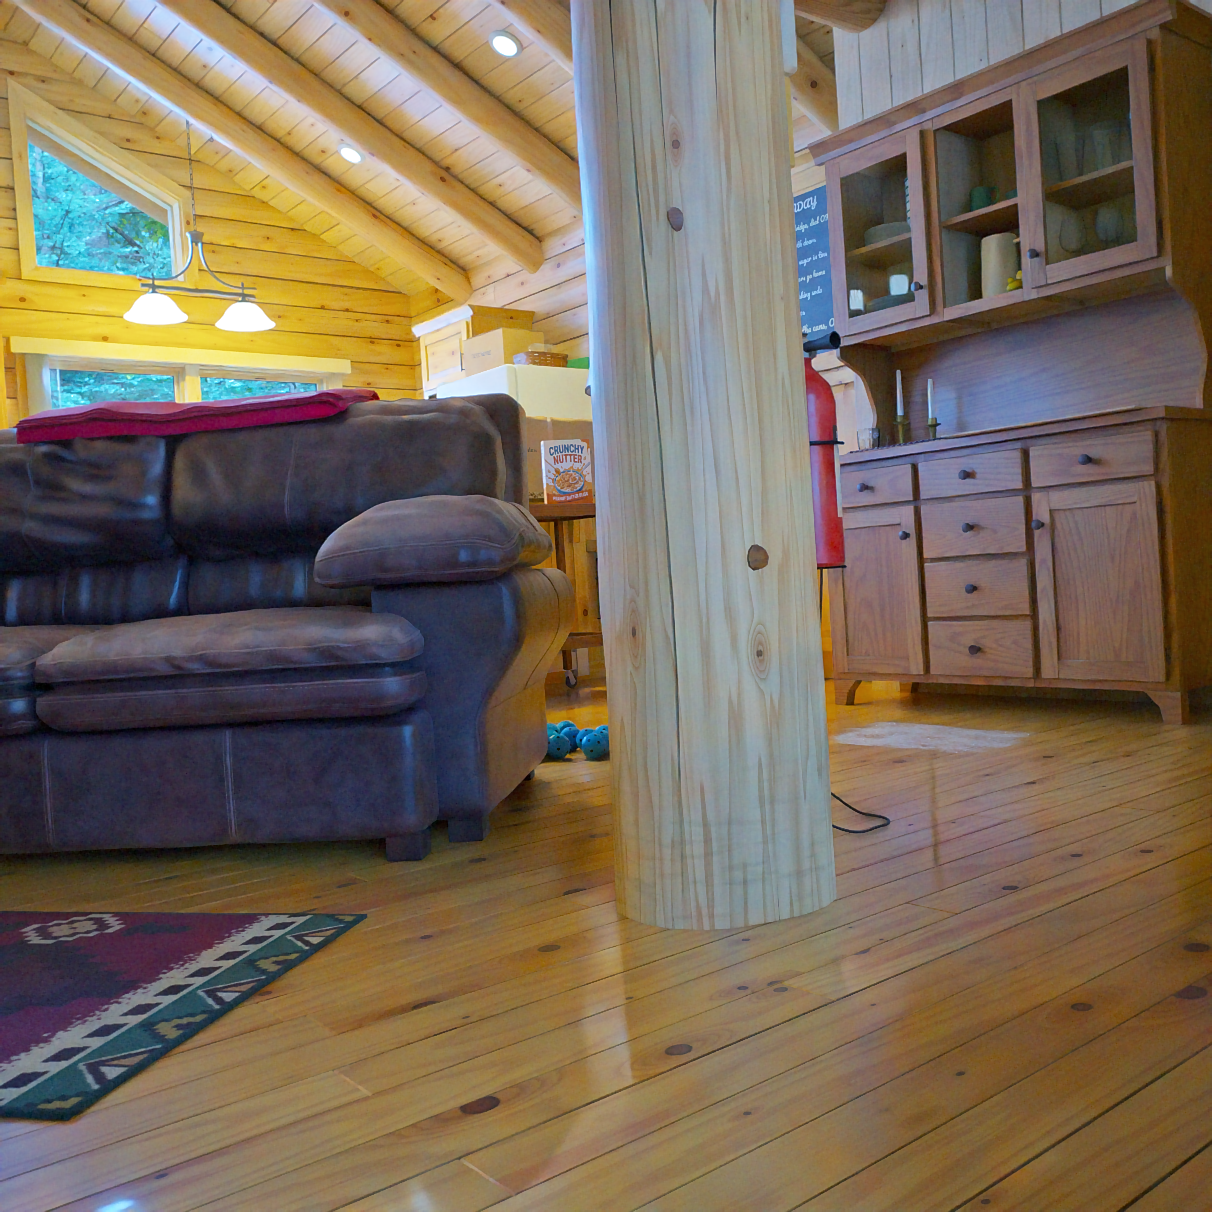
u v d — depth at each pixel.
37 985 1.585
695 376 1.650
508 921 1.767
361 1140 1.093
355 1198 0.988
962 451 3.707
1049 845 2.012
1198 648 3.290
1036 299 3.613
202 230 7.773
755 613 1.670
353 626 2.166
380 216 7.671
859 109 4.442
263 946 1.697
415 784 2.170
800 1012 1.334
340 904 1.924
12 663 2.202
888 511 3.919
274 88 6.454
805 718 1.715
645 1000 1.404
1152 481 3.220
